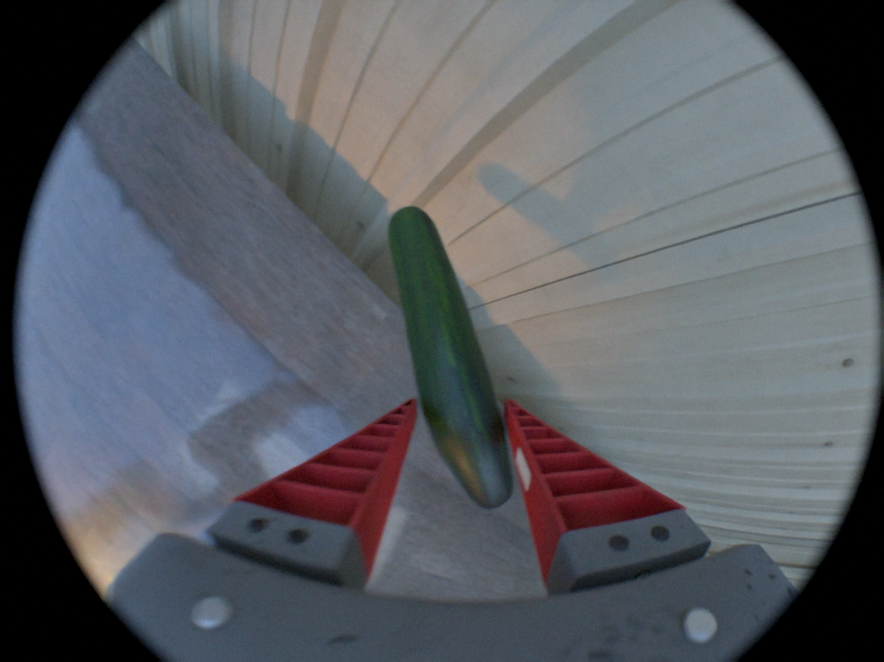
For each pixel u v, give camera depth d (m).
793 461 0.257
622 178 0.211
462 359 0.133
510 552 0.398
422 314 0.150
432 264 0.162
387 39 0.200
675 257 0.225
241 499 0.056
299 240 0.299
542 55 0.151
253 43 0.243
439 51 0.193
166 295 0.216
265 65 0.275
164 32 0.235
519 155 0.251
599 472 0.074
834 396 0.156
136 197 0.193
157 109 0.196
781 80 0.069
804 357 0.184
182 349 0.222
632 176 0.204
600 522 0.064
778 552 0.409
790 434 0.252
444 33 0.176
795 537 0.382
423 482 0.341
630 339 0.354
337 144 0.358
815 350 0.166
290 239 0.293
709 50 0.090
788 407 0.235
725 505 0.536
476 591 0.356
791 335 0.185
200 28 0.227
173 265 0.221
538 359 0.526
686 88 0.121
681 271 0.223
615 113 0.169
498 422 0.128
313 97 0.299
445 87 0.226
